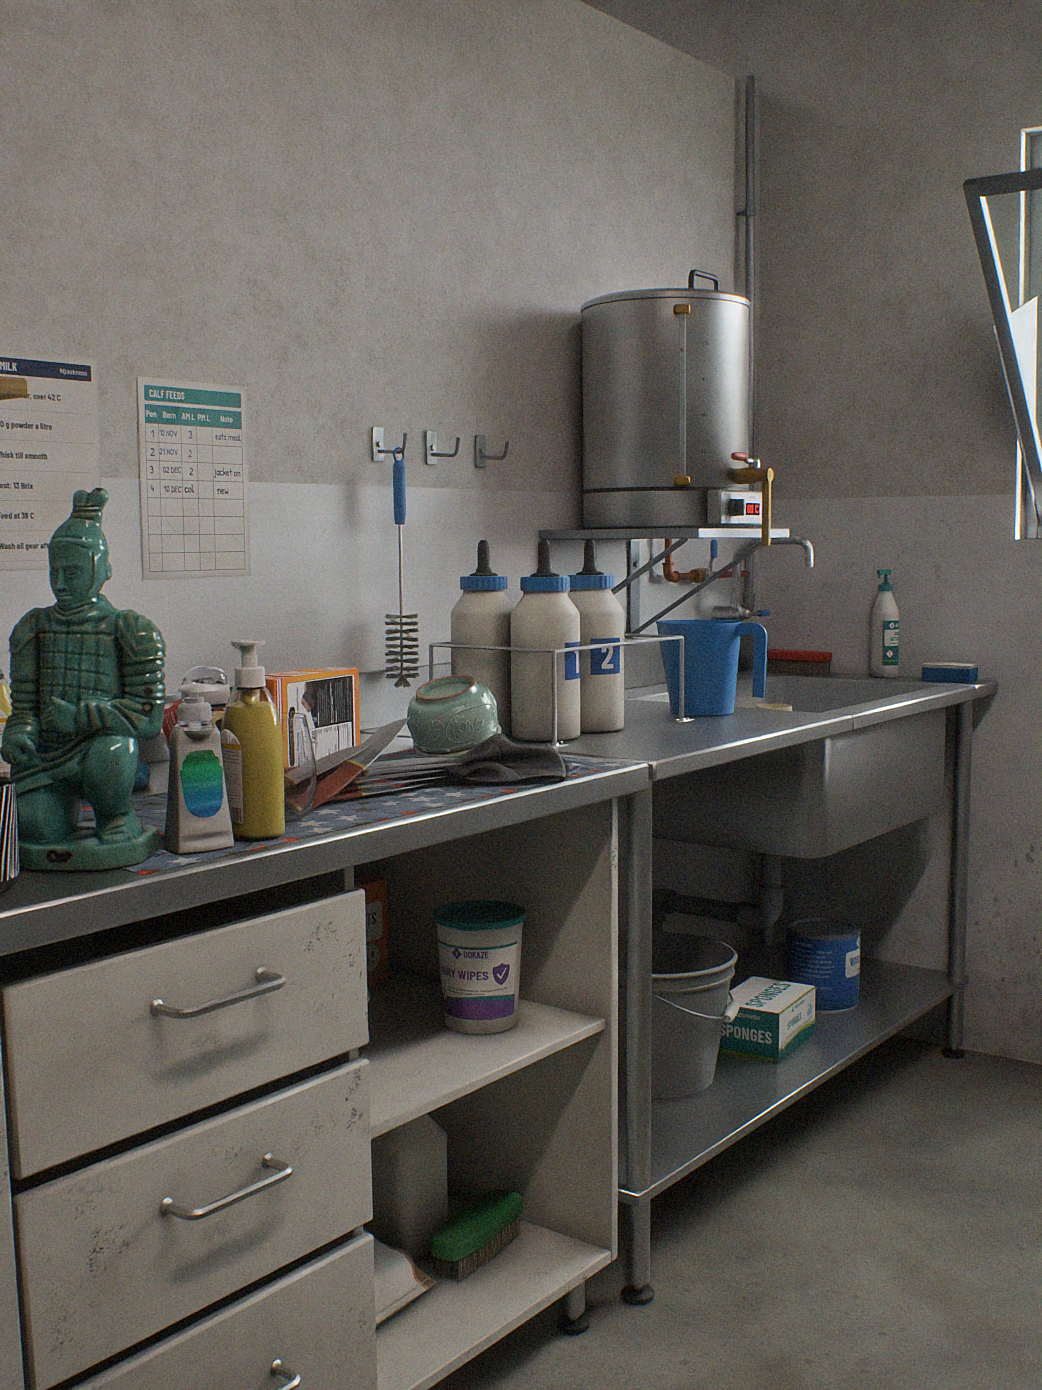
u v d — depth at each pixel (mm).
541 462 2872
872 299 3355
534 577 2306
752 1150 2832
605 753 2193
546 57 2809
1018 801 3249
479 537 2732
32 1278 1331
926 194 3251
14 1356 1318
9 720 1447
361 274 2442
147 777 1921
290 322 2321
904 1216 2538
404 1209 2125
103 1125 1388
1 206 1897
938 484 3299
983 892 3319
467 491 2697
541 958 2203
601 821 2111
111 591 2078
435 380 2607
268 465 2303
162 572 2147
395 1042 2041
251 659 1557
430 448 2596
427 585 2623
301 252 2330
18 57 1900
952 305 3239
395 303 2512
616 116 3009
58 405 1986
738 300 2747
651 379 2710
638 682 3166
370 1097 1837
